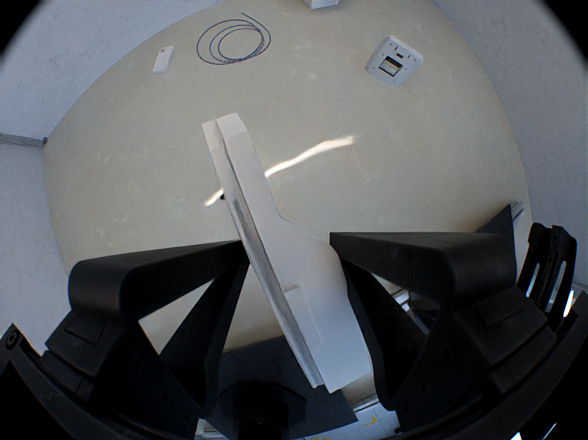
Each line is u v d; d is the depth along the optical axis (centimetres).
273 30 36.3
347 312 8.3
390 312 6.3
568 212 24.1
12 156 19.6
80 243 39.5
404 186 40.6
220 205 40.0
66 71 22.4
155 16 28.3
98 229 39.4
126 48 32.8
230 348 43.0
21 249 23.3
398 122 39.3
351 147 39.6
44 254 32.8
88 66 27.9
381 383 5.0
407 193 40.8
